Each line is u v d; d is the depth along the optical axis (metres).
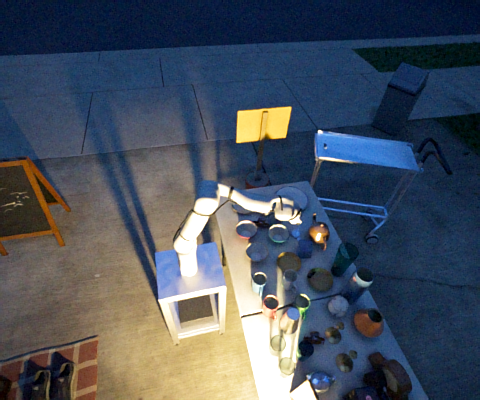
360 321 1.484
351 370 1.427
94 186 3.191
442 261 2.739
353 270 1.799
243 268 1.779
